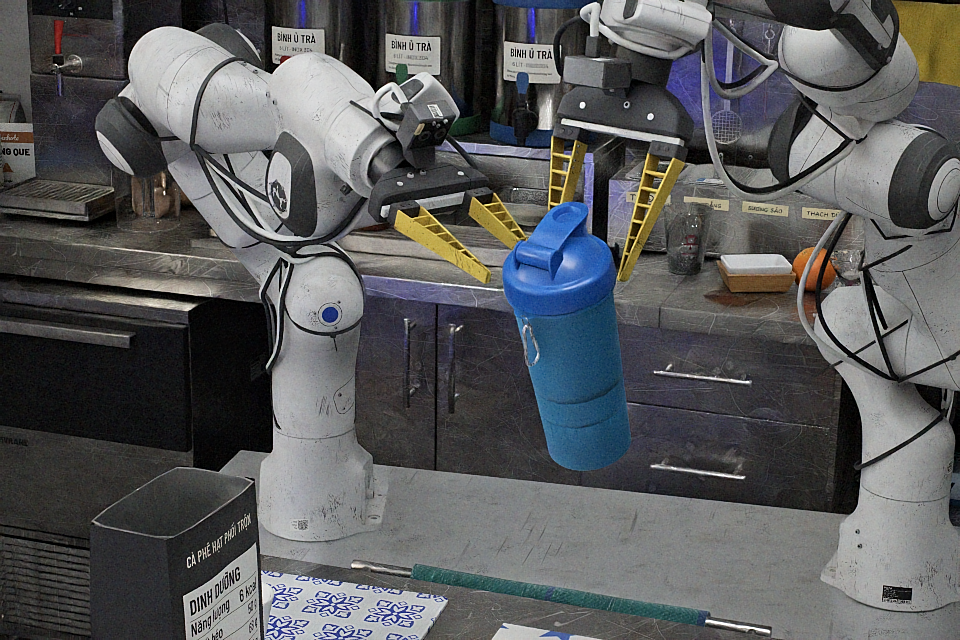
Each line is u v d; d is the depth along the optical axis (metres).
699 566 2.302
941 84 3.393
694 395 3.092
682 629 1.923
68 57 3.575
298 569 2.051
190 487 1.471
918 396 2.199
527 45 3.302
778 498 3.095
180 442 3.362
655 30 1.489
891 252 2.014
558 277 1.472
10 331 3.385
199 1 3.847
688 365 3.081
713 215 3.298
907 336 2.108
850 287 2.180
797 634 2.124
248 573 1.438
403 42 3.380
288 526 2.361
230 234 2.236
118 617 1.368
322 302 2.201
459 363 3.222
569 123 1.569
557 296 1.468
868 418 2.165
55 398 3.427
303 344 2.248
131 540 1.343
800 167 1.913
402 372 3.264
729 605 2.195
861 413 2.180
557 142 1.576
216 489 1.463
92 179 3.643
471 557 2.317
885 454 2.154
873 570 2.196
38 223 3.508
